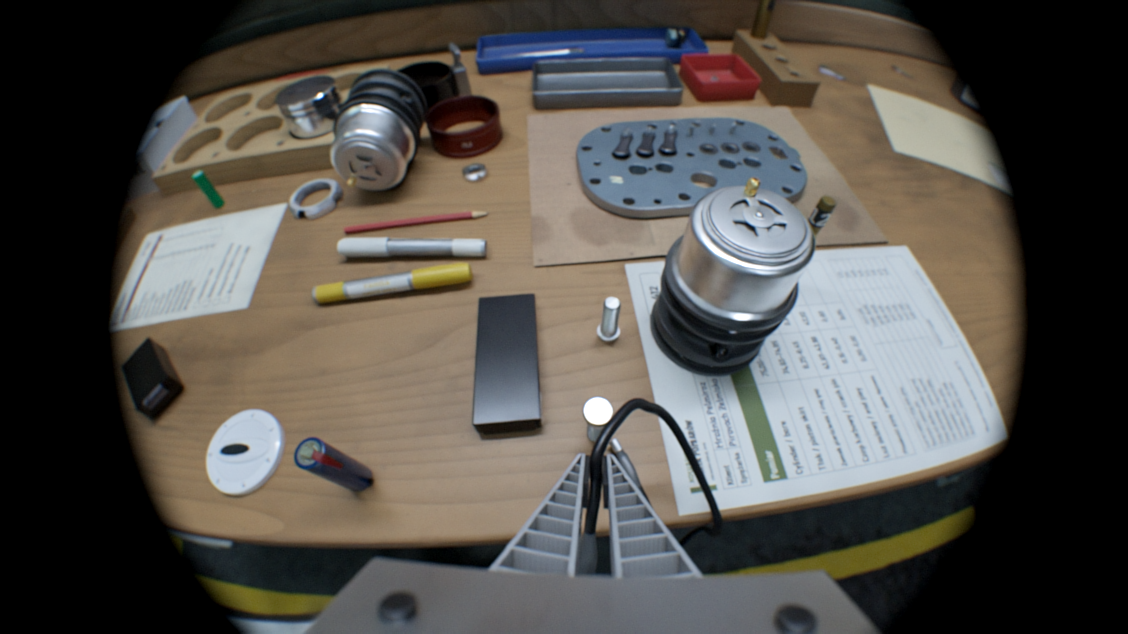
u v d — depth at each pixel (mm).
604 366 306
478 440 275
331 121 442
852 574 928
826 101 539
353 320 335
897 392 286
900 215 400
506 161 457
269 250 386
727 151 434
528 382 281
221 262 378
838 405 282
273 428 273
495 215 405
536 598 61
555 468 264
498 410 269
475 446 273
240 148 483
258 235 399
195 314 341
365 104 378
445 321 332
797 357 306
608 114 505
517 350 295
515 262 368
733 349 284
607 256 365
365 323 333
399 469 264
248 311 342
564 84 555
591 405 239
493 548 1004
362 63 638
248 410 281
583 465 167
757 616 55
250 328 332
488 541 246
